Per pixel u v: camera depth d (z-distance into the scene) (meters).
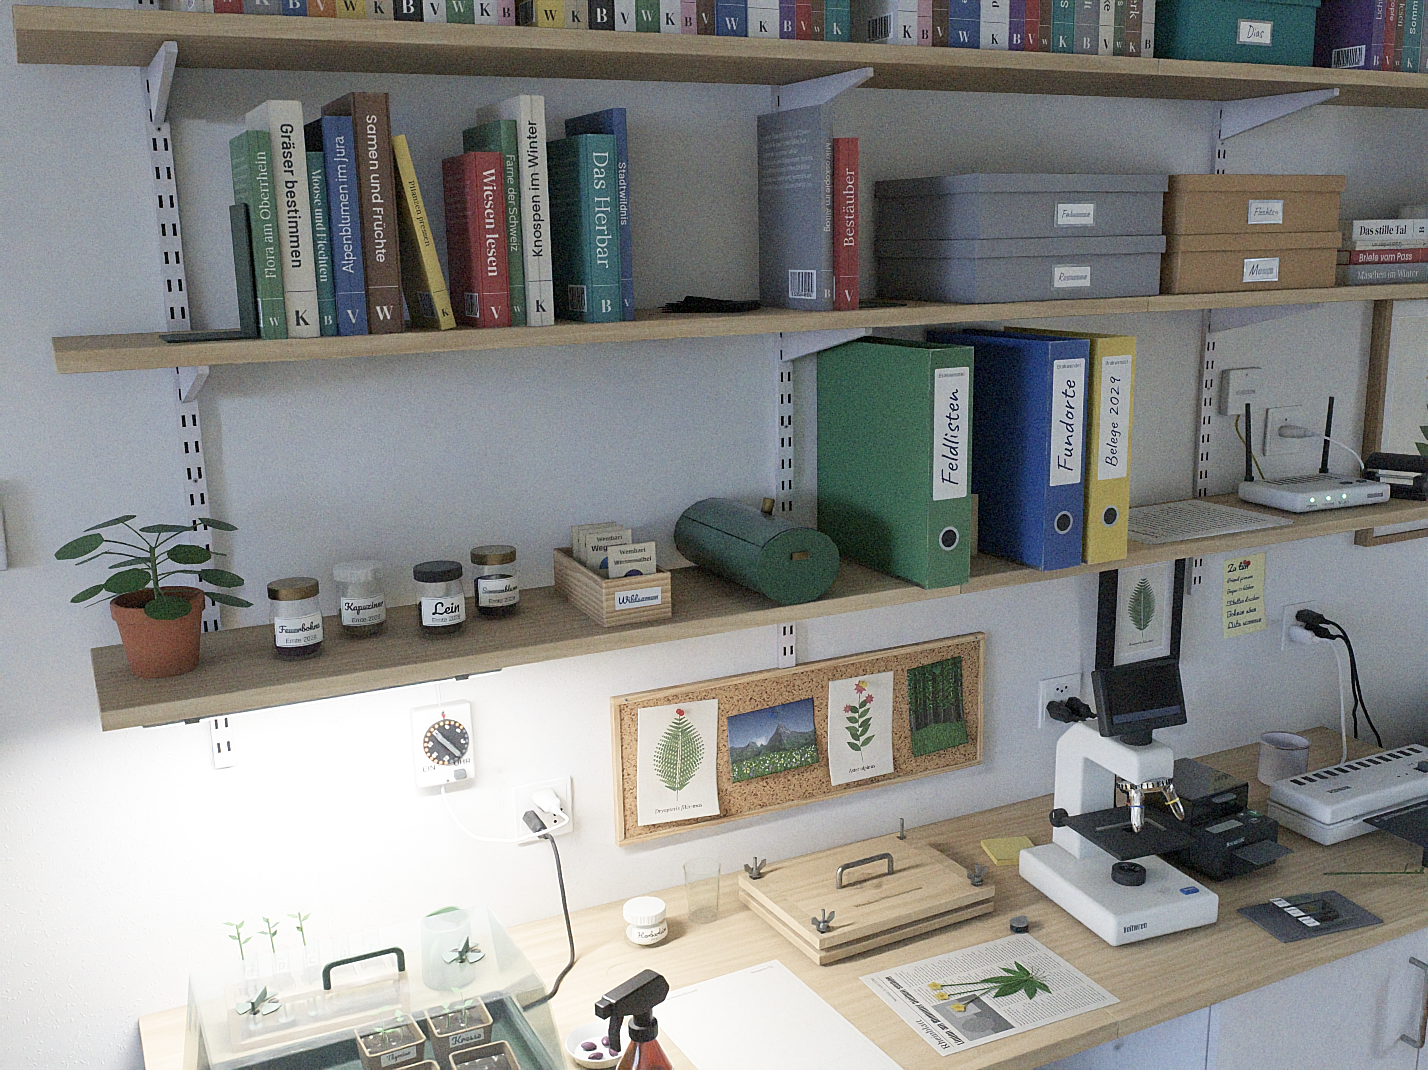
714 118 1.869
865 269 2.021
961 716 2.246
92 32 1.285
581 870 2.001
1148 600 2.377
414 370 1.752
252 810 1.767
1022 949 1.866
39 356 1.557
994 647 2.270
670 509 1.954
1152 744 1.894
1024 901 2.003
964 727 2.248
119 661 1.573
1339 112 2.389
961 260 1.816
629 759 1.988
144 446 1.626
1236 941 1.876
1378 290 2.122
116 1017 1.740
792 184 1.741
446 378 1.773
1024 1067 1.638
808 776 2.136
